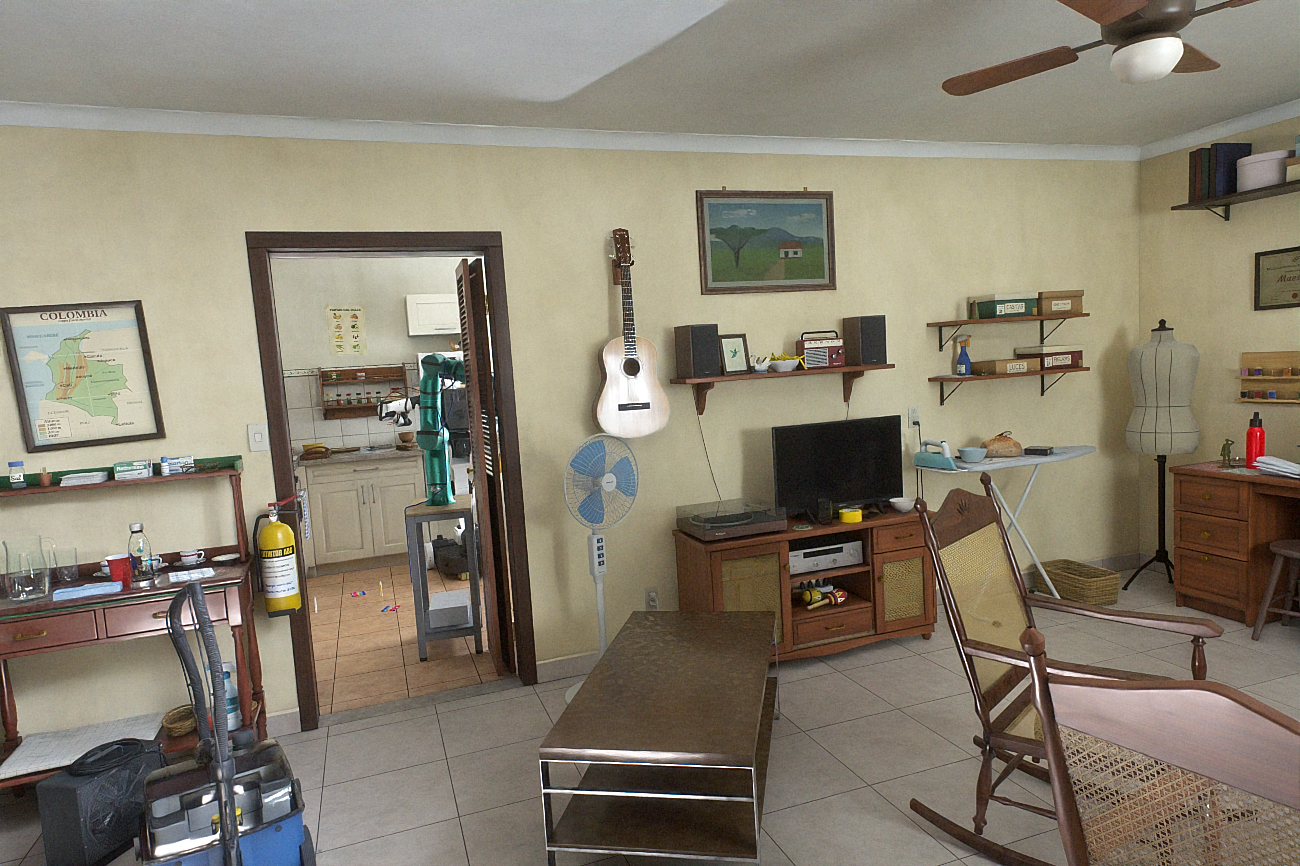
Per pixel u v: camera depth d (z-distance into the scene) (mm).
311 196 3388
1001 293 4648
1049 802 2667
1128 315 4986
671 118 3605
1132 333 5008
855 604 3976
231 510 3375
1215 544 4183
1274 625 4091
